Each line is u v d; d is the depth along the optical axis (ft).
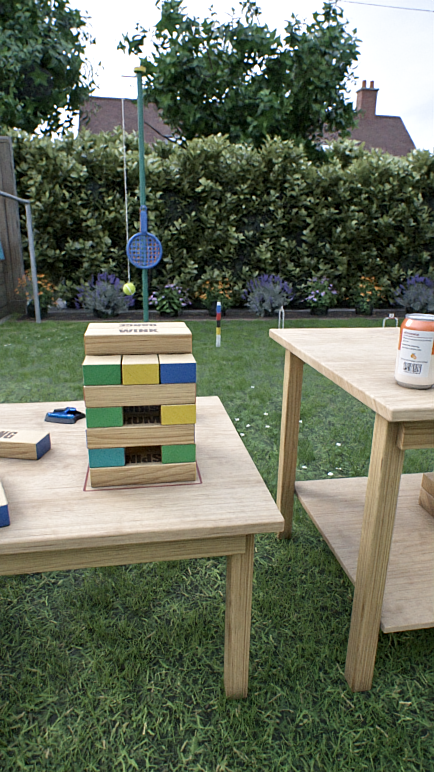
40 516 2.390
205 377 10.000
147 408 2.900
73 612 3.635
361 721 2.764
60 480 2.750
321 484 4.541
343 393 9.096
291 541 4.549
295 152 18.457
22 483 2.708
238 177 18.364
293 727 2.801
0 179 16.511
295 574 4.097
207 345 13.093
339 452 6.434
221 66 26.301
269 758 2.630
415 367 2.504
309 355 3.302
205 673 3.141
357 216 19.385
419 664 3.238
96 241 18.107
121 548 2.445
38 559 2.385
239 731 2.773
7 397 8.515
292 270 20.126
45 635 3.419
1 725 2.708
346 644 3.282
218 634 3.456
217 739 2.726
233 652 2.848
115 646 3.308
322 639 3.429
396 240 20.183
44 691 2.996
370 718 2.841
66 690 3.005
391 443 2.527
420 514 4.065
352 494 4.370
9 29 37.833
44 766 2.570
